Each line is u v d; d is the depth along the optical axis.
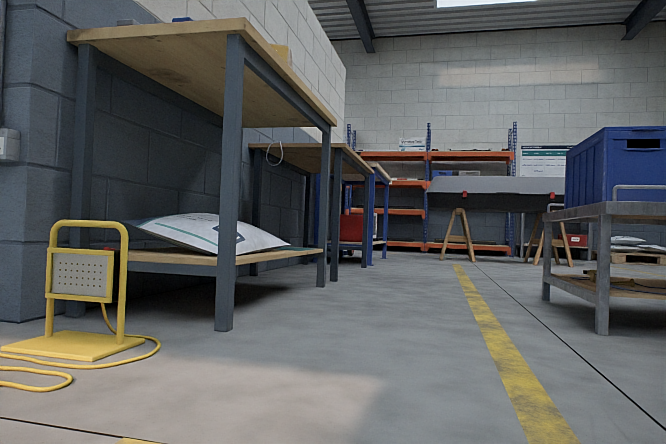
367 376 0.939
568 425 0.730
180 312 1.543
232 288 1.306
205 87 1.819
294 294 2.069
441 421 0.728
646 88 6.869
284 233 3.462
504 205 5.046
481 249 6.801
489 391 0.877
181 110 2.051
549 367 1.056
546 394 0.872
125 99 1.683
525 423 0.732
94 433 0.647
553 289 2.683
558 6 6.510
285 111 2.144
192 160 2.151
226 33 1.301
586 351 1.222
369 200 4.019
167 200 1.965
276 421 0.704
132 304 1.659
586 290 1.609
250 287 2.250
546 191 4.934
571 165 2.004
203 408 0.743
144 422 0.682
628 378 0.995
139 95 1.759
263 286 2.307
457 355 1.130
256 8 2.815
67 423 0.669
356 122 7.866
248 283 2.406
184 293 1.971
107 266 1.052
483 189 5.087
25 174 1.292
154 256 1.350
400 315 1.647
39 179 1.335
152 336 1.202
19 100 1.303
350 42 7.927
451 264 4.582
